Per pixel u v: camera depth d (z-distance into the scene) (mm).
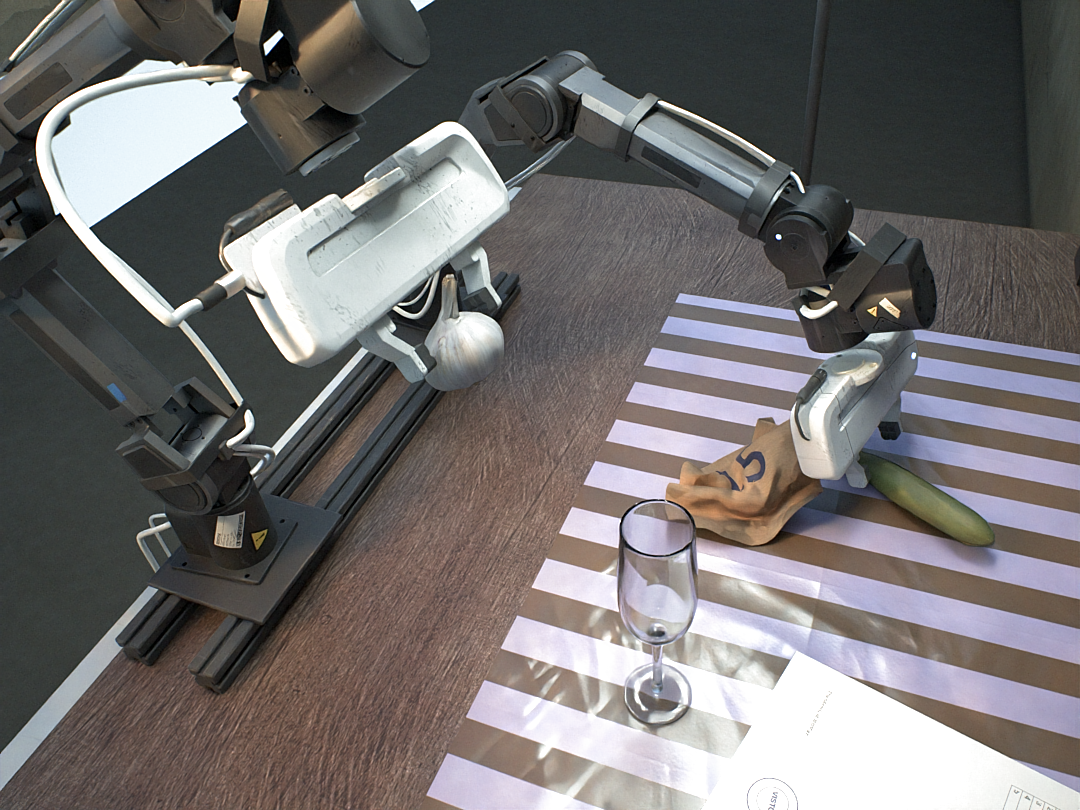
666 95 3573
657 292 1185
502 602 812
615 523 874
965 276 1156
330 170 3280
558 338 1123
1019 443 912
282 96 478
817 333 782
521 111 798
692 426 974
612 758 686
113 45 482
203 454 720
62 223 658
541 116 789
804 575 806
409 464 965
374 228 512
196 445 733
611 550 848
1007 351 1029
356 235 502
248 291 464
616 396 1025
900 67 3614
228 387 753
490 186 582
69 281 2801
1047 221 2309
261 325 2507
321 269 481
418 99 3766
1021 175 2825
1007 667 717
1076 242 1198
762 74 3669
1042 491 859
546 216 1375
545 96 776
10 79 517
